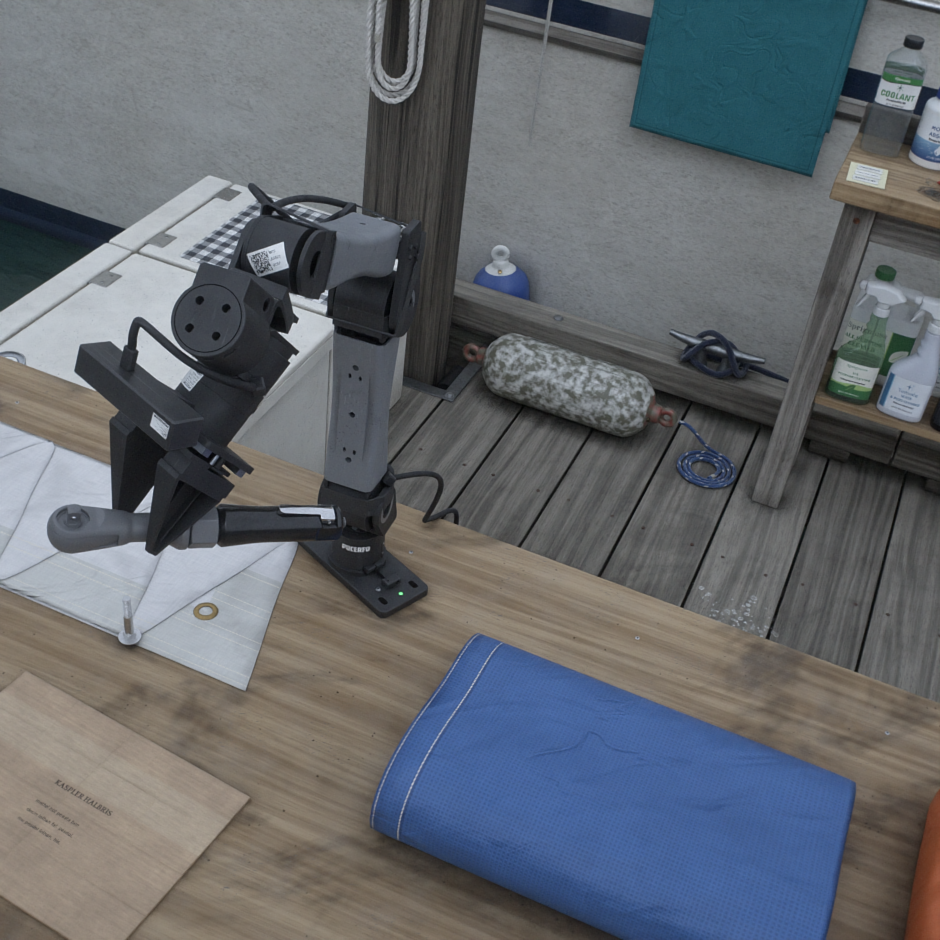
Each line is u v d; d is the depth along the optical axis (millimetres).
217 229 2827
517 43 3309
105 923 1134
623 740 1259
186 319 957
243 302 953
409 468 2957
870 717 1439
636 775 1223
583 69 3276
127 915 1143
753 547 2870
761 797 1223
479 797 1175
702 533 2890
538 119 3402
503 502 2898
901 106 2512
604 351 3267
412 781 1186
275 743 1317
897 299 2622
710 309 3505
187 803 1243
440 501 2875
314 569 1528
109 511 1046
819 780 1252
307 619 1461
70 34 3868
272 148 3798
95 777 1255
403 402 3161
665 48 3078
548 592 1542
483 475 2968
